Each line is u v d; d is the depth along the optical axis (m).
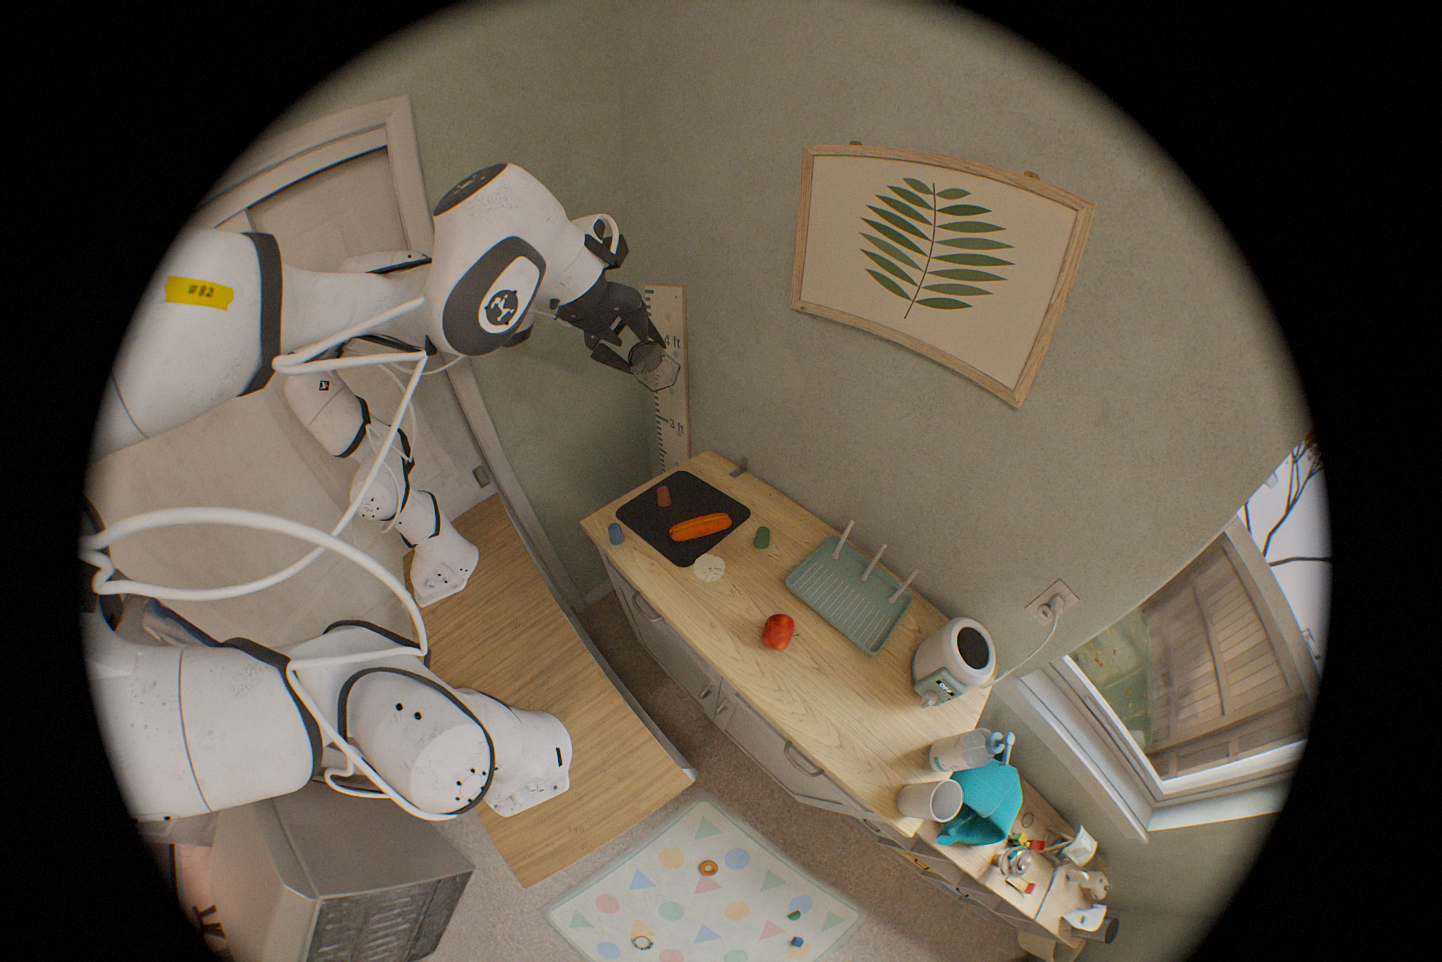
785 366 0.614
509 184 0.087
